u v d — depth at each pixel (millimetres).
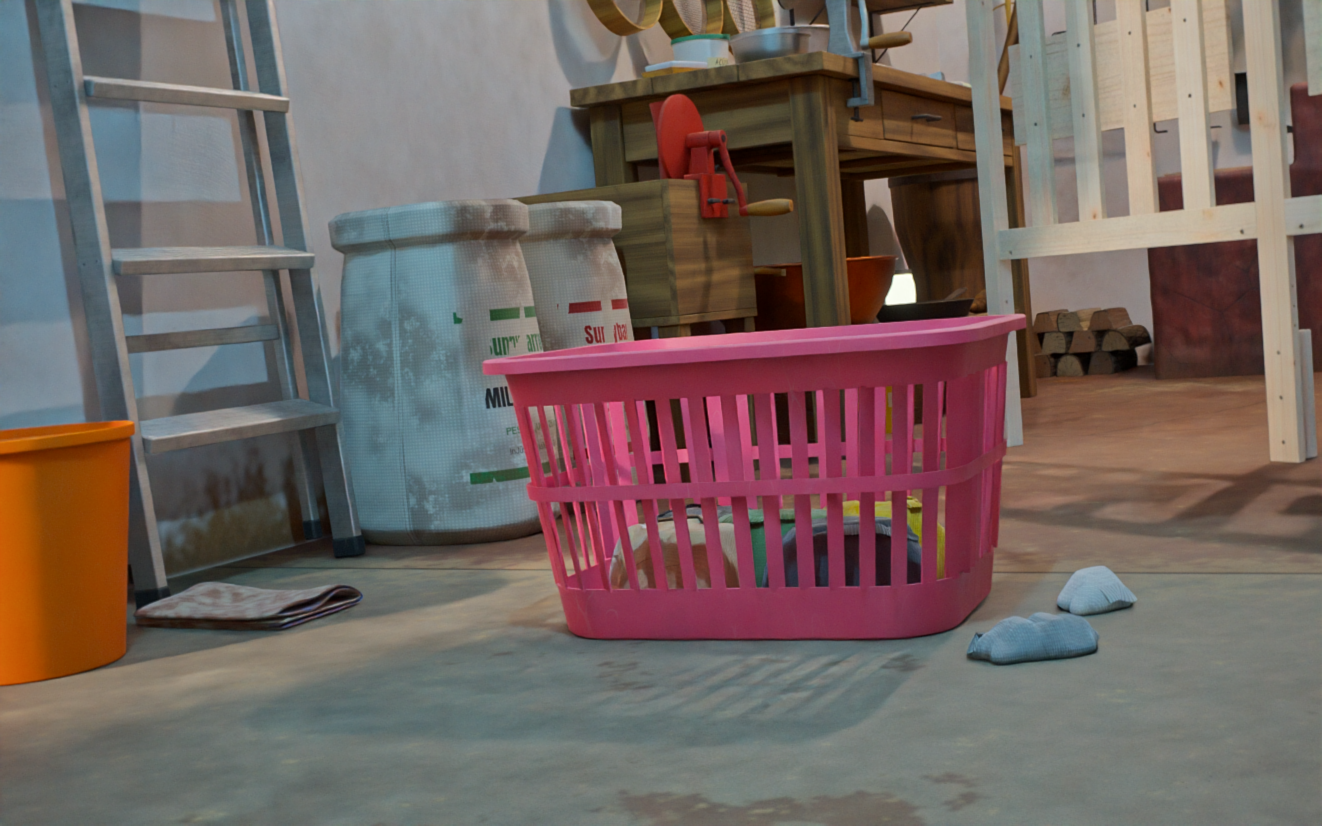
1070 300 5536
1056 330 5250
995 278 3239
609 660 1621
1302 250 4496
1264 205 2665
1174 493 2434
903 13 5350
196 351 2489
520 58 3316
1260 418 3408
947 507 1595
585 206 2768
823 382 1572
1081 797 1082
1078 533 2146
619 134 3442
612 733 1345
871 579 1599
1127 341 5072
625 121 3448
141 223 2398
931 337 1518
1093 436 3328
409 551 2495
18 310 2196
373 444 2552
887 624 1601
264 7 2442
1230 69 2717
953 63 5639
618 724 1372
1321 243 4471
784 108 3277
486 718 1429
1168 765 1133
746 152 3698
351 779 1270
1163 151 5341
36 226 2227
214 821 1187
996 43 5562
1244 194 4556
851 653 1563
